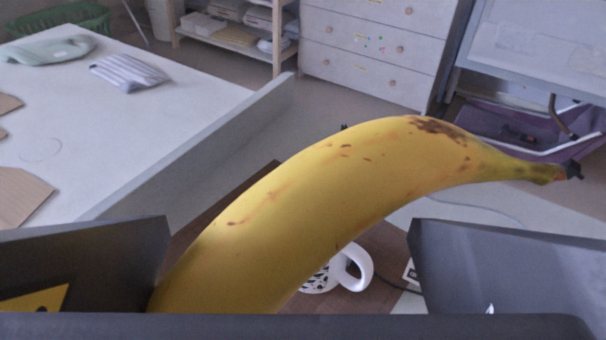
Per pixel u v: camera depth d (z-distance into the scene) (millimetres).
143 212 492
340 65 2150
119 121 684
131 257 90
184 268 102
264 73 2388
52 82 775
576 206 1631
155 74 799
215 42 2369
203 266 100
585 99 1483
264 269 101
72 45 872
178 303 97
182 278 100
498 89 2172
